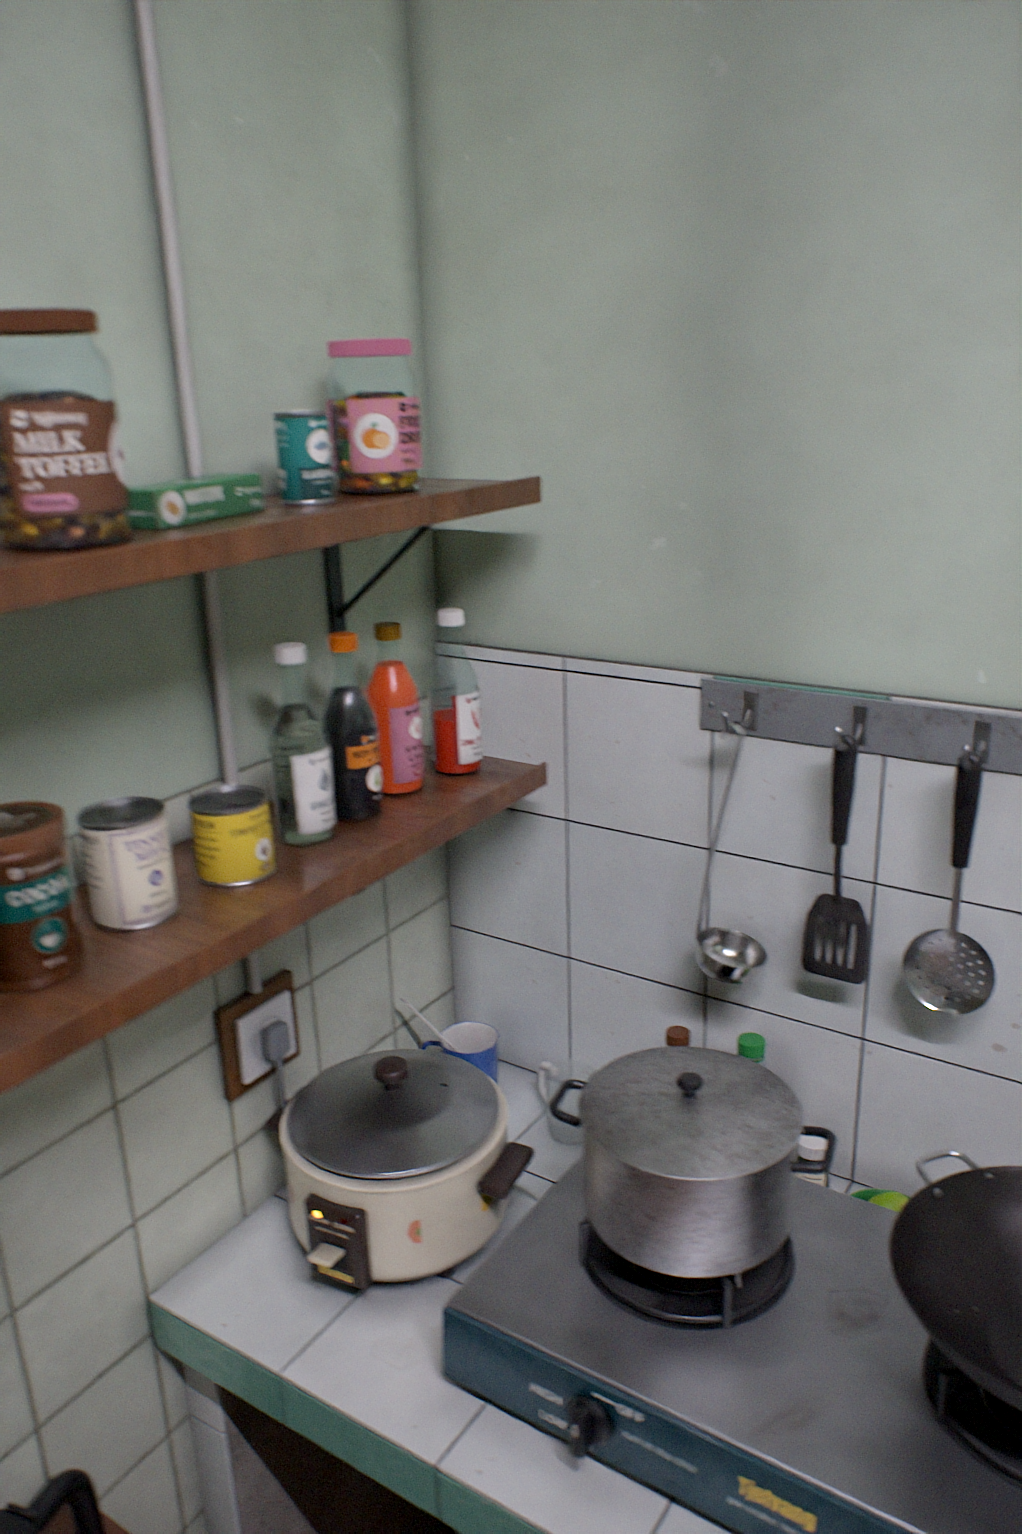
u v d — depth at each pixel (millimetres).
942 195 1091
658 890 1478
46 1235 1172
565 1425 1087
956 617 1193
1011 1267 1076
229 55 1141
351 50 1275
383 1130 1272
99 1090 1200
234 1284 1316
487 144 1329
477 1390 1144
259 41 1169
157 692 1188
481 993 1701
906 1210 1067
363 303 1352
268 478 1270
